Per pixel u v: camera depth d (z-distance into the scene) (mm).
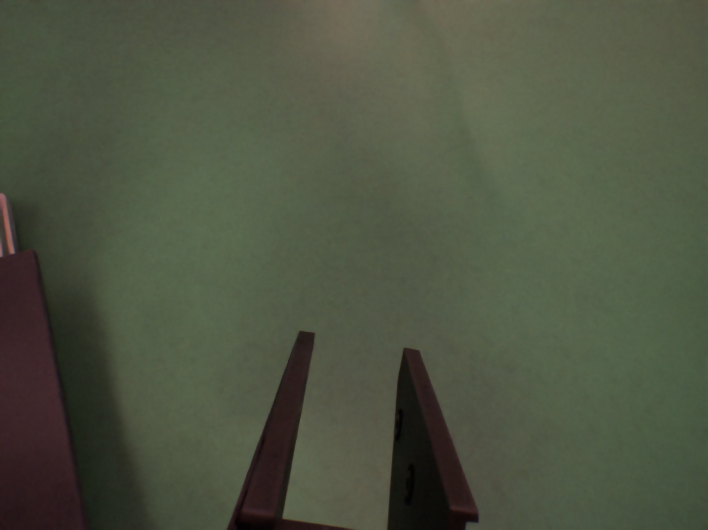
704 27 509
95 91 358
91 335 266
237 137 352
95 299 277
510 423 270
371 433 258
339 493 241
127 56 381
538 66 440
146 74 374
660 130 415
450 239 329
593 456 266
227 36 408
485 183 359
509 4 486
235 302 286
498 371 284
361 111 382
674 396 290
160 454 240
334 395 266
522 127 395
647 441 274
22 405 209
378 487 245
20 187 309
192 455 242
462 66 426
